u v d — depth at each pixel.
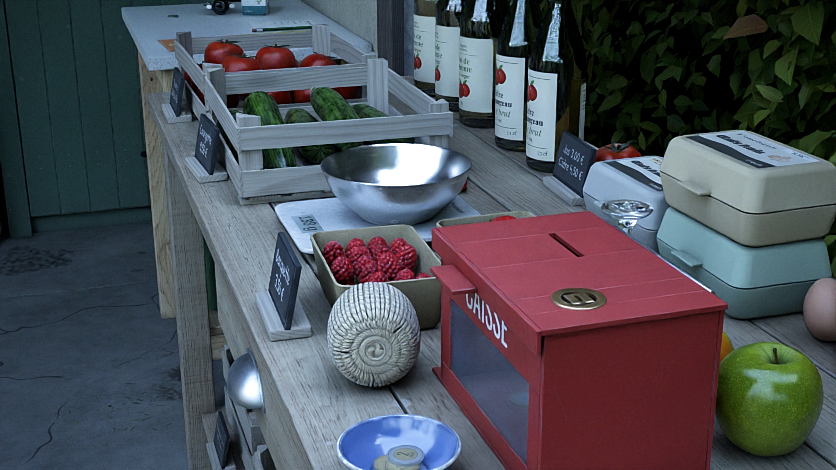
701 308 0.738
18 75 3.572
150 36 2.462
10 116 3.603
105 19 3.600
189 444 2.138
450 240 0.861
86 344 2.954
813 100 1.579
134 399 2.666
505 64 1.575
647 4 1.994
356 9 2.483
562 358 0.720
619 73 2.279
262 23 2.623
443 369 0.921
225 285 1.188
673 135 2.193
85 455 2.426
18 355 2.892
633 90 2.254
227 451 1.917
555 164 1.453
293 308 1.004
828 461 0.820
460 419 0.875
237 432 1.972
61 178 3.714
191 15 2.746
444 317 0.903
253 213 1.351
